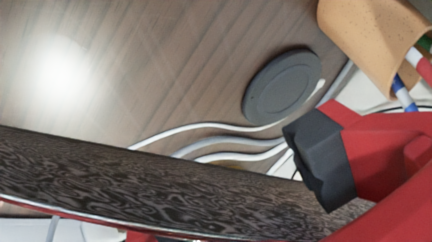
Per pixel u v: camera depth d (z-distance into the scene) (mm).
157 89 272
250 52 284
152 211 54
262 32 273
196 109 310
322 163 66
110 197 55
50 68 218
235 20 253
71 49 215
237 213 64
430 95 310
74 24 203
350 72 378
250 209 67
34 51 204
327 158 66
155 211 55
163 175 74
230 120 344
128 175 67
